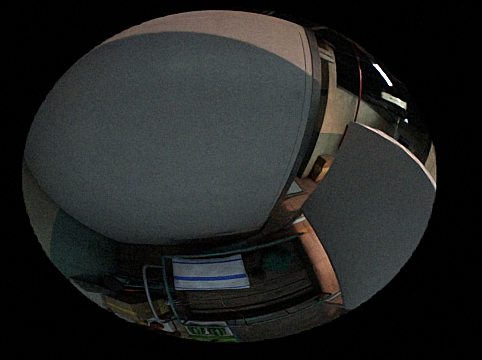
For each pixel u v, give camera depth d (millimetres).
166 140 370
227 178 566
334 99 1134
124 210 617
